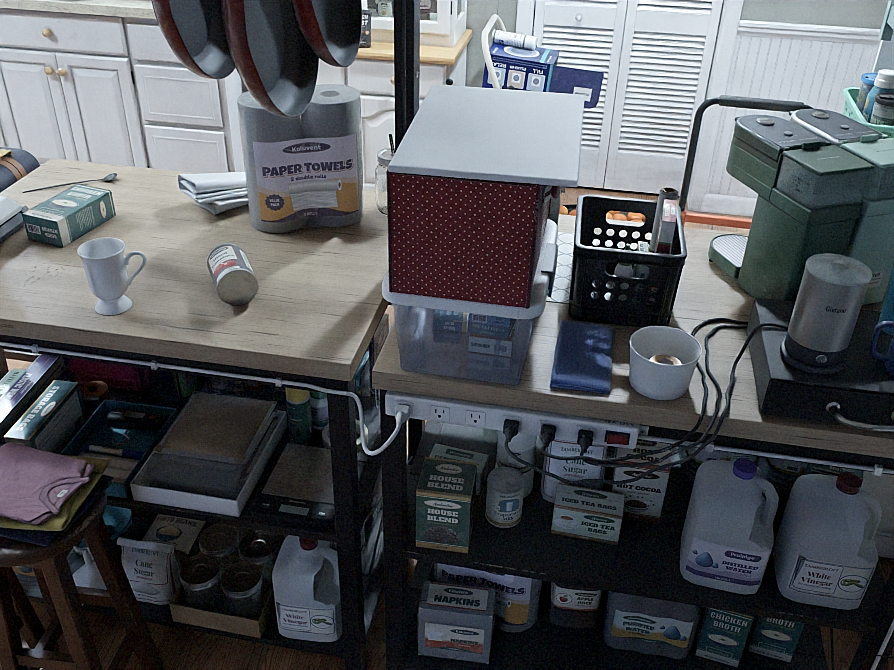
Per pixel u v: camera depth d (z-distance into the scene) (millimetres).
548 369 1511
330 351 1542
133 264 1787
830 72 3723
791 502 1650
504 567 1711
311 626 1963
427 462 1737
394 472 1628
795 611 1636
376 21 3644
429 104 1473
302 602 1923
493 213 1270
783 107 2426
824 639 2138
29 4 3566
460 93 1524
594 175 4286
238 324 1609
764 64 3756
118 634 2108
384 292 1398
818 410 1384
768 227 1639
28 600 1933
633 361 1441
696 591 1671
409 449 2471
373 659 2065
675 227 1661
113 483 1827
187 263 1795
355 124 1847
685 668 1957
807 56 3706
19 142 3980
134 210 1995
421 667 1946
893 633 1605
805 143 1570
